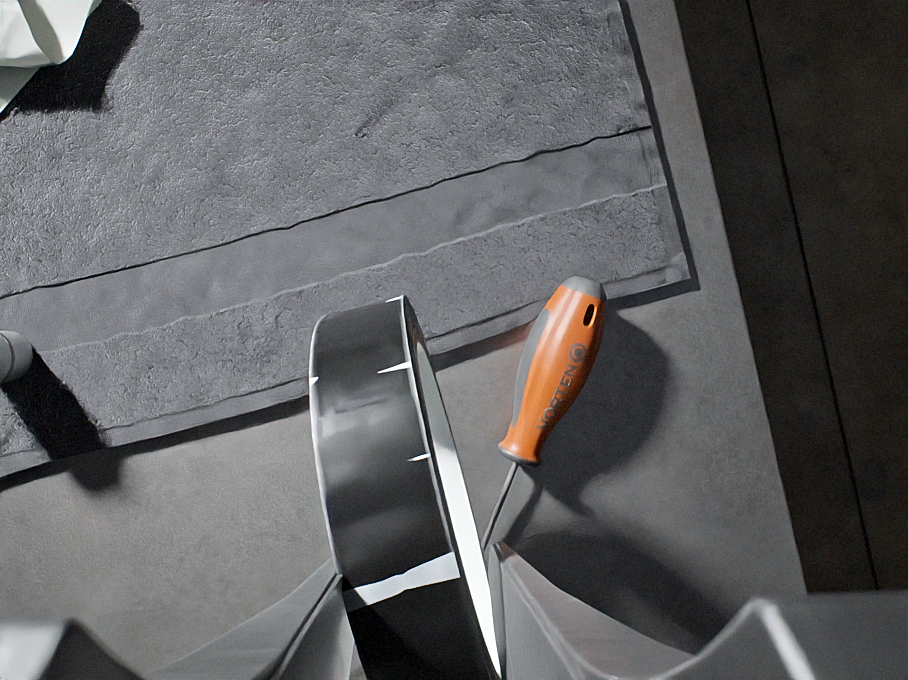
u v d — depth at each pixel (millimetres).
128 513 255
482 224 262
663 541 276
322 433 128
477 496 268
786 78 1225
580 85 266
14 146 246
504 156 263
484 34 262
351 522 121
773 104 1223
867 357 1246
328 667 108
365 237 258
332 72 256
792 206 1233
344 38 256
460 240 262
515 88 263
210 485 258
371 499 121
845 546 1246
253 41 254
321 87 256
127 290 250
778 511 281
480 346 267
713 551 278
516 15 263
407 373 133
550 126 265
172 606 257
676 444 276
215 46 252
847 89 1236
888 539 1255
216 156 253
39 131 246
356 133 257
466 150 261
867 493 1249
